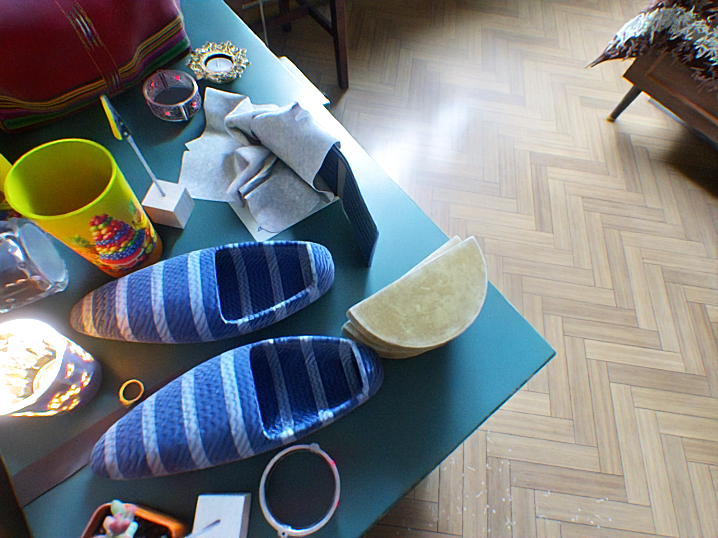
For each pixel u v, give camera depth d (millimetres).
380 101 1268
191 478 336
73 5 407
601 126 1304
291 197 467
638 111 1353
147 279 356
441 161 1177
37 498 320
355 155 509
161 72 507
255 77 556
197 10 611
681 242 1119
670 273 1069
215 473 339
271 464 322
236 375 316
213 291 345
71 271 408
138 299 349
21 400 320
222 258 401
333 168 436
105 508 282
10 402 309
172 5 507
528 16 1547
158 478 334
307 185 464
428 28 1459
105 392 360
